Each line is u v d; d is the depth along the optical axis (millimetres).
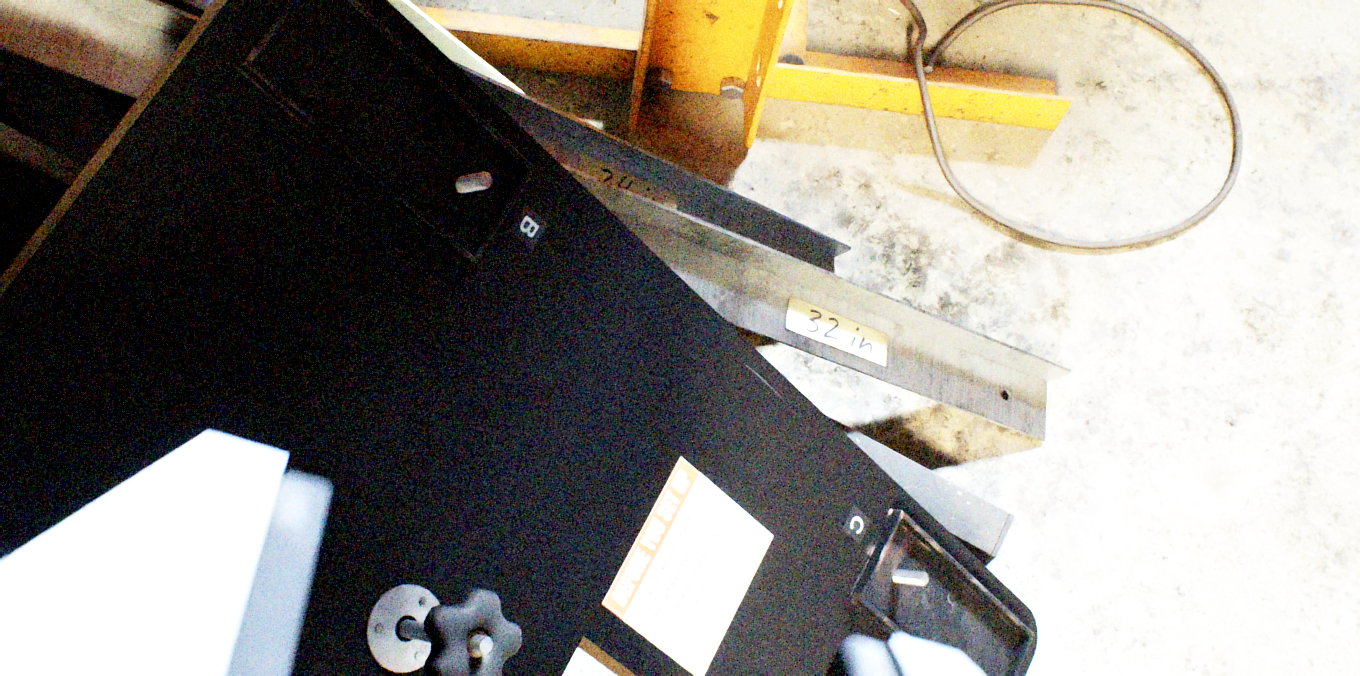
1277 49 1223
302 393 710
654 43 1097
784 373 1080
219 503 57
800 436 890
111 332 660
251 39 702
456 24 1154
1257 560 1064
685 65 1121
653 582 824
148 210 671
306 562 57
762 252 979
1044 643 1027
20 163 764
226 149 693
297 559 57
